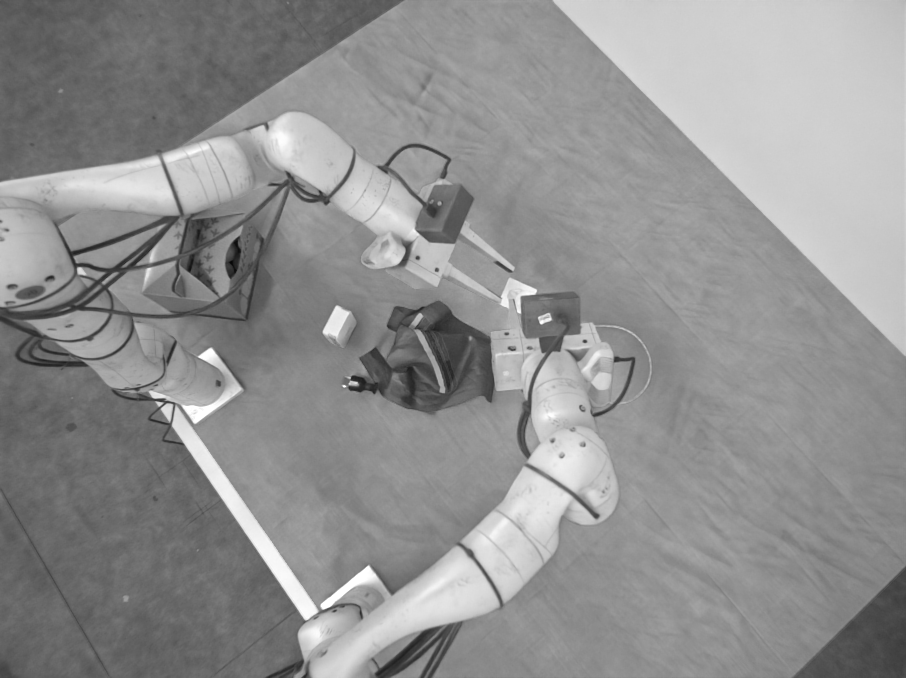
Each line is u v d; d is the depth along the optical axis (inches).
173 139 92.07
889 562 48.47
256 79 94.60
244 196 55.76
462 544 22.61
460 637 47.04
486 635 47.08
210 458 50.29
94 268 26.95
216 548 78.20
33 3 97.75
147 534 78.57
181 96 93.83
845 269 51.79
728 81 49.31
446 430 50.80
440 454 50.33
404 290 53.69
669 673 46.50
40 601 76.62
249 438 50.57
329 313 53.16
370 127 57.50
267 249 54.55
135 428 81.78
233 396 50.91
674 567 48.31
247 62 95.32
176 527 78.79
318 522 49.01
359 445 50.47
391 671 22.98
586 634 47.12
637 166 56.65
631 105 58.18
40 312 25.46
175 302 49.53
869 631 76.18
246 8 97.69
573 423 26.52
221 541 78.41
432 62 59.21
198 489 79.93
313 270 54.09
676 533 48.92
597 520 24.54
